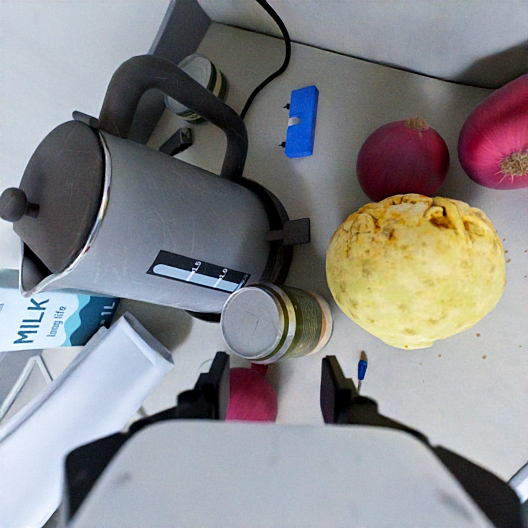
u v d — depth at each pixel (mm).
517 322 259
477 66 285
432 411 280
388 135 261
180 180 267
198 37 504
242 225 317
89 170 211
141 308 492
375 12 292
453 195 296
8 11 387
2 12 386
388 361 305
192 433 104
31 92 419
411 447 100
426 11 265
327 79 382
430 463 94
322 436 104
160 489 80
